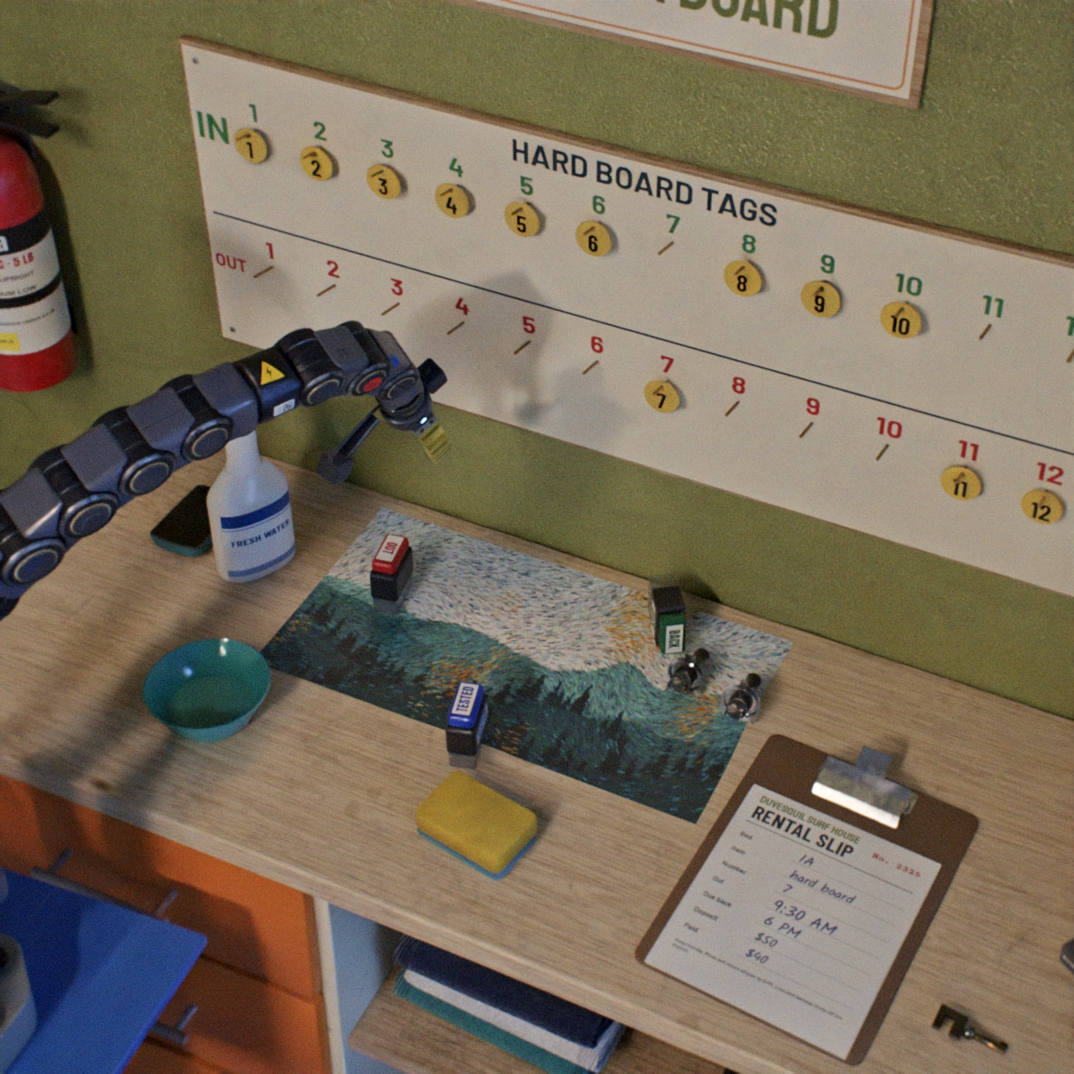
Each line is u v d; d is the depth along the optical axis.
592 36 1.843
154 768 2.004
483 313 2.085
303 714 2.062
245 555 2.188
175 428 1.596
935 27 1.689
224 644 2.091
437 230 2.046
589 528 2.225
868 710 2.076
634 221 1.928
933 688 2.102
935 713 2.074
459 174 1.990
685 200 1.887
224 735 2.023
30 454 2.596
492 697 2.082
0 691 2.086
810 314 1.900
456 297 2.089
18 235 2.227
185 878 2.006
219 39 2.045
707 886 1.889
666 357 2.010
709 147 1.858
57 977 1.865
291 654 2.128
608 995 1.802
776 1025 1.775
